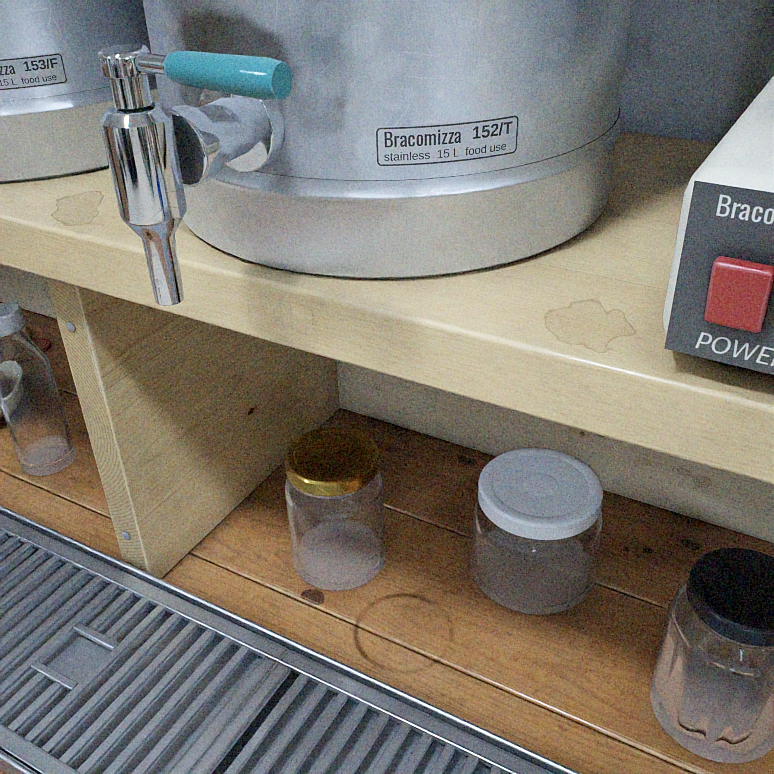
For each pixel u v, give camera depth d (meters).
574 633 0.614
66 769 0.515
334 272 0.403
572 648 0.603
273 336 0.423
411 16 0.338
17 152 0.519
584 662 0.593
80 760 0.536
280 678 0.566
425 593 0.649
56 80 0.506
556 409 0.358
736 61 0.544
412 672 0.589
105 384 0.560
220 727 0.537
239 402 0.700
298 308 0.405
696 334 0.314
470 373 0.372
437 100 0.357
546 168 0.394
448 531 0.706
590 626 0.619
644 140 0.567
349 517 0.723
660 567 0.665
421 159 0.369
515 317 0.371
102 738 0.548
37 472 0.785
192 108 0.343
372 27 0.340
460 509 0.728
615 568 0.666
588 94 0.393
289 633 0.621
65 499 0.754
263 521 0.722
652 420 0.338
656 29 0.558
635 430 0.344
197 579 0.668
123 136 0.315
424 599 0.644
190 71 0.291
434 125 0.362
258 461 0.749
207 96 0.372
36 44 0.492
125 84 0.311
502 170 0.383
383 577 0.664
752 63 0.540
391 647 0.607
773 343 0.300
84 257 0.467
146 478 0.621
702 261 0.299
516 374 0.360
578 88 0.386
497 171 0.382
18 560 0.684
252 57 0.281
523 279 0.401
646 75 0.575
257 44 0.354
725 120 0.564
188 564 0.682
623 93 0.588
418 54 0.346
